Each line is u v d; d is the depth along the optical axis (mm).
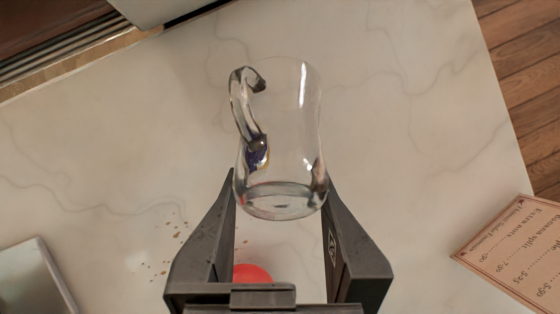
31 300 291
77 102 286
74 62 346
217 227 164
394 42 307
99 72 285
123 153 295
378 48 307
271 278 293
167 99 293
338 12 299
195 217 308
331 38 301
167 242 308
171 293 137
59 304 294
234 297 137
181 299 141
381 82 310
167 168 300
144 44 286
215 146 302
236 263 317
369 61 307
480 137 327
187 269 146
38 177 289
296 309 139
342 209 173
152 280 310
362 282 144
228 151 304
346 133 313
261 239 316
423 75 314
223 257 170
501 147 330
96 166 293
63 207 295
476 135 326
